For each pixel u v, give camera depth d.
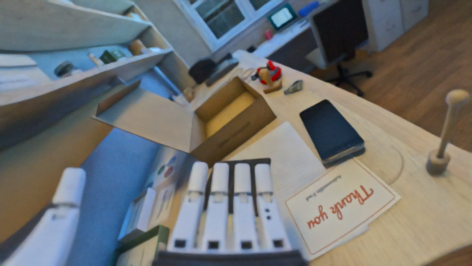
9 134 0.245
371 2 1.327
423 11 1.459
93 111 0.385
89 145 0.323
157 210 0.415
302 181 0.237
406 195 0.144
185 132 0.441
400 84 1.196
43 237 0.054
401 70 1.277
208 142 0.371
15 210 0.167
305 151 0.273
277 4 1.707
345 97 0.301
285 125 0.352
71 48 0.640
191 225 0.096
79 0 0.654
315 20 0.997
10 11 0.325
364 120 0.242
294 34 1.391
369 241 0.139
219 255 0.068
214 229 0.095
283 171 0.271
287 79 0.499
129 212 0.459
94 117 0.277
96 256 0.333
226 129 0.368
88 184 0.433
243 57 1.138
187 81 1.540
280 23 1.750
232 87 0.608
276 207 0.117
